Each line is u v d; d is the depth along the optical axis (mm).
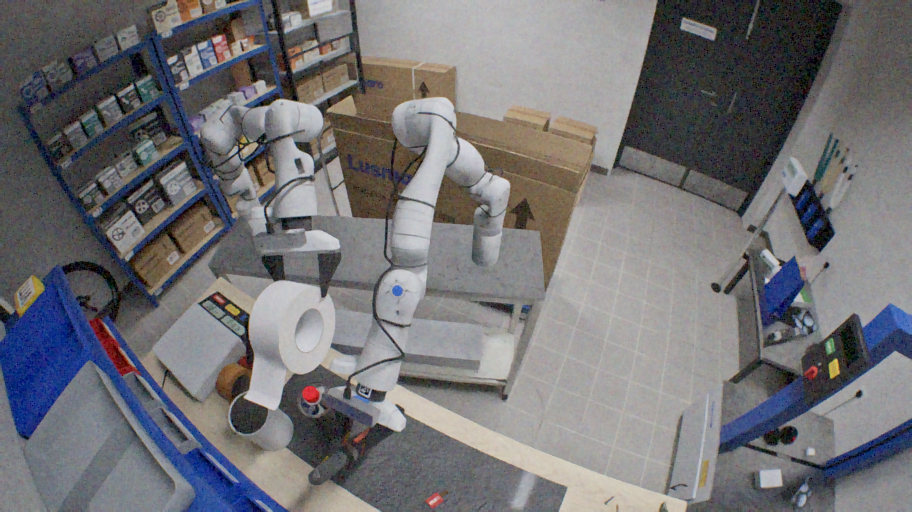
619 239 2617
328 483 750
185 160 2384
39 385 360
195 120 2010
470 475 776
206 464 524
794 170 1427
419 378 1881
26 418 302
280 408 874
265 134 564
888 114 1054
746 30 1853
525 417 1728
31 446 260
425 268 633
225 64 1989
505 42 2772
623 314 2150
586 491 736
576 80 2727
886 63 1002
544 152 1682
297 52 2514
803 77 1786
